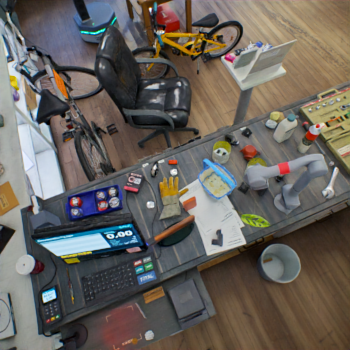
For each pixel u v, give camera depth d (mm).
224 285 2071
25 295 1383
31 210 1510
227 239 1362
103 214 1475
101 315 1365
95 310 1277
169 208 1429
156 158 1604
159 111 2019
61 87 2136
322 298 1978
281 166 1003
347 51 3020
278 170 1012
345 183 1442
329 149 1538
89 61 3285
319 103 1647
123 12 3657
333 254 2104
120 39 1948
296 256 1852
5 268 1452
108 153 2684
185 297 1249
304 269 2074
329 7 3353
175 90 2263
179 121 2140
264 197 1444
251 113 2756
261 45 1616
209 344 1910
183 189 1478
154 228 1417
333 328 1896
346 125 1564
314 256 2109
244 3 3537
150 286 1308
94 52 3349
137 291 1292
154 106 2256
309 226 2214
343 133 1549
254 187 1111
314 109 1630
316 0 3432
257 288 2044
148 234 1406
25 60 1950
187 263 1327
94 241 1176
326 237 2165
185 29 3102
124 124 2831
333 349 1851
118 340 1310
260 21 3358
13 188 1665
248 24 3350
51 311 1253
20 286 1404
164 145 2673
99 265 1358
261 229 1372
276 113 1583
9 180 1692
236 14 3452
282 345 1873
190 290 1261
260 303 1998
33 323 1323
